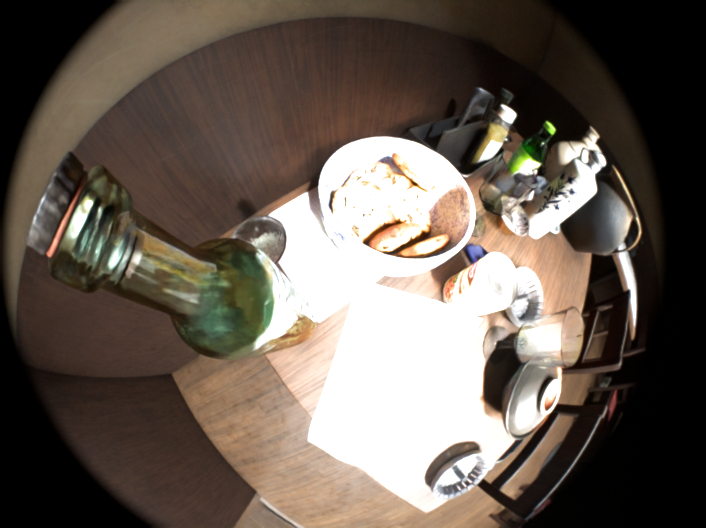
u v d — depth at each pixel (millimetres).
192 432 628
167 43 83
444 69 336
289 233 346
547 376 149
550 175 384
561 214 234
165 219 268
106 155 121
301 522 411
